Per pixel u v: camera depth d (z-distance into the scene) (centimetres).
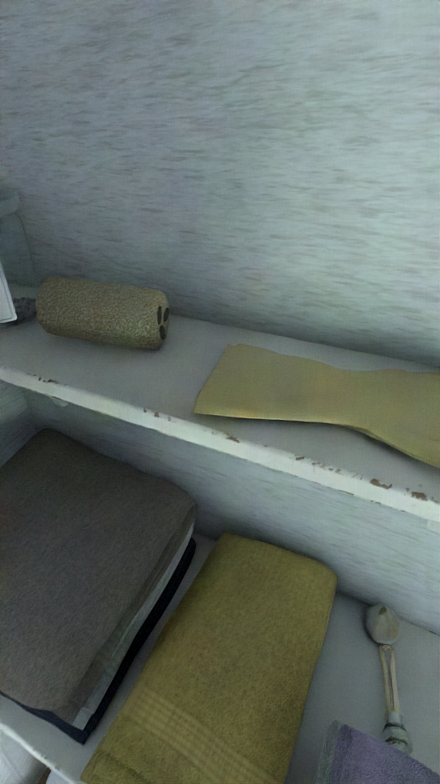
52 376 45.1
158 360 46.8
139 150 47.7
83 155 51.3
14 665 47.4
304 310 47.5
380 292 42.9
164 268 53.5
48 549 58.0
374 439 35.3
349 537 60.2
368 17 33.7
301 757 50.4
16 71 50.2
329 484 33.8
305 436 35.9
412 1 32.2
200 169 45.5
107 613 51.4
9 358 48.6
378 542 58.2
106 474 68.2
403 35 33.3
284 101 39.0
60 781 71.1
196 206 47.7
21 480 67.6
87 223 55.7
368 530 58.0
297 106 38.8
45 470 69.0
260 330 51.3
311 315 47.4
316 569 60.7
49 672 46.5
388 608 60.2
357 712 53.6
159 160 47.2
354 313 45.1
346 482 32.9
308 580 59.6
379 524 56.7
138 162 48.4
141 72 43.7
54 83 48.7
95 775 45.1
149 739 46.3
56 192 55.7
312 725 52.8
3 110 53.6
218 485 67.9
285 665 51.6
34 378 45.6
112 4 41.9
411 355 44.4
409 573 58.2
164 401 40.7
